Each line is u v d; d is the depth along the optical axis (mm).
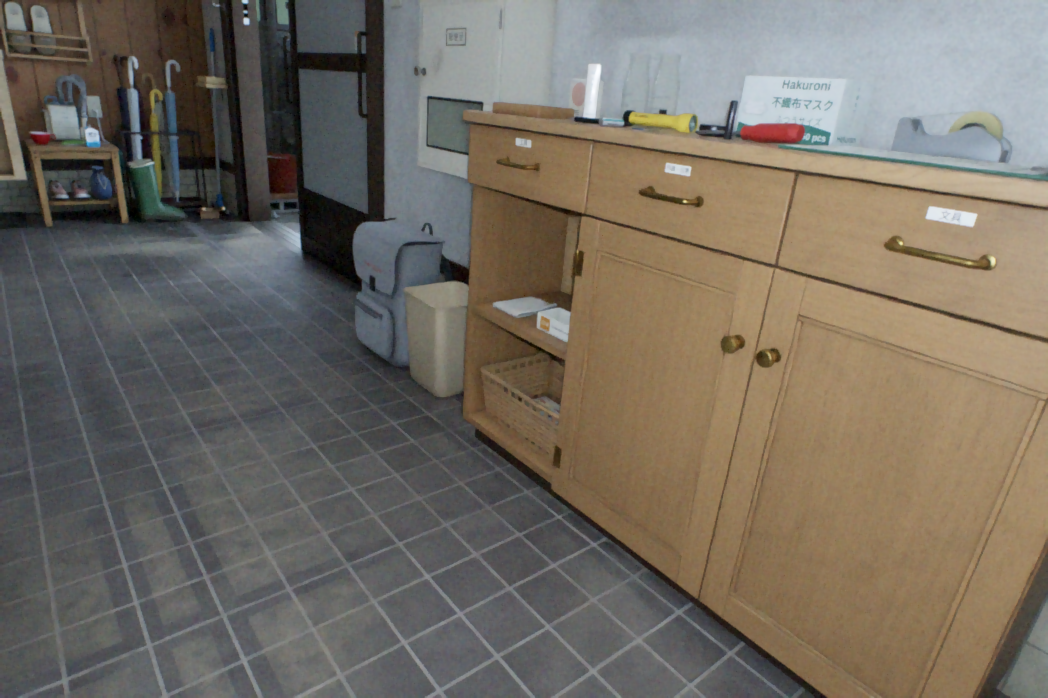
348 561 1266
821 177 847
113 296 2579
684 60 1363
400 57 2256
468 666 1058
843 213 833
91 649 1032
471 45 1645
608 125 1161
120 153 3820
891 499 856
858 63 1098
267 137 5052
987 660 792
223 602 1144
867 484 878
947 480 797
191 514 1362
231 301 2628
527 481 1576
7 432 1600
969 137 931
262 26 4755
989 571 773
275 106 4939
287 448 1631
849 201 824
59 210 3873
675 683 1058
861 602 915
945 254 723
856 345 856
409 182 2361
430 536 1355
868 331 835
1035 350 699
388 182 2487
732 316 994
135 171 3689
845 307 852
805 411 930
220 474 1506
